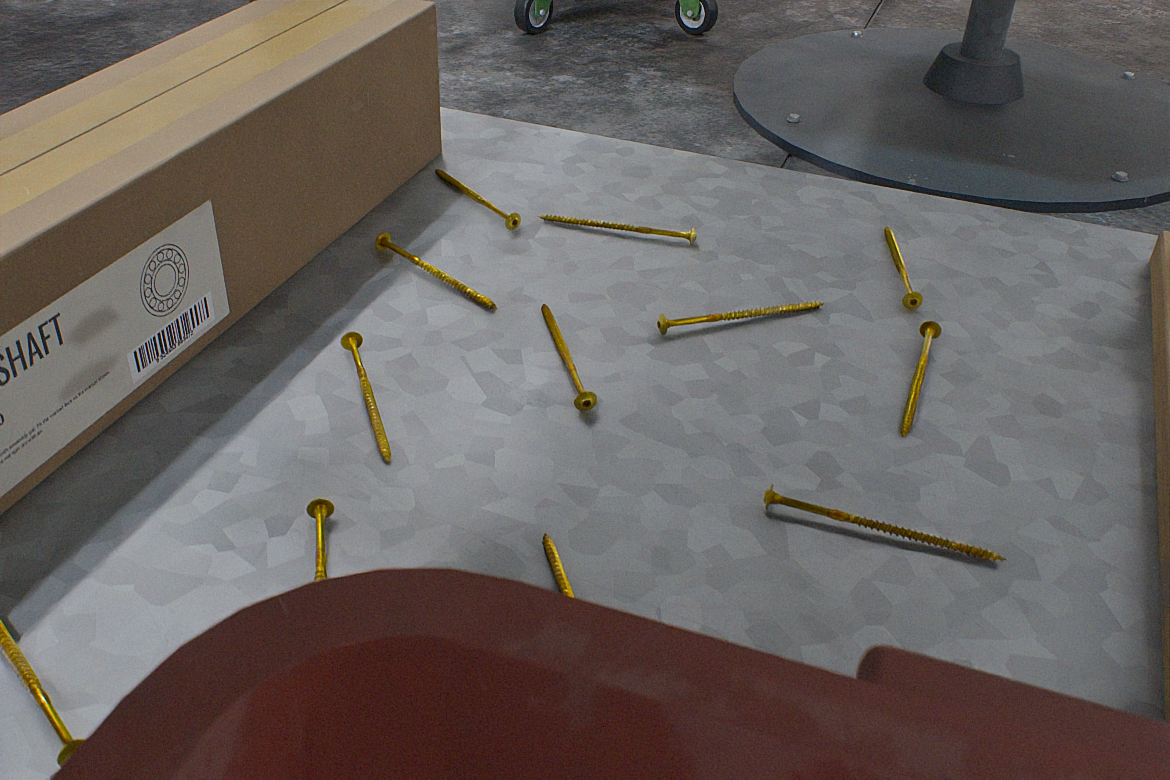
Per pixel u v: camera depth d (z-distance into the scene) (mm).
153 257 424
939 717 162
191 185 436
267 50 522
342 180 544
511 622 174
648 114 1346
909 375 472
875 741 158
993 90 1327
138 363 429
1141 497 411
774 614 356
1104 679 339
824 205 605
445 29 1586
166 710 158
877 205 608
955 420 446
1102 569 379
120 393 423
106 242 399
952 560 379
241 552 370
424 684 175
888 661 174
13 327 366
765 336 493
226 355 466
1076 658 345
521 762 178
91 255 393
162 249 428
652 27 1628
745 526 390
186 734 155
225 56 513
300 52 522
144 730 155
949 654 345
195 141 434
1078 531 394
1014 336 501
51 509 384
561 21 1636
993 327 506
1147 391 468
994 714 166
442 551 374
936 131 1273
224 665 165
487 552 374
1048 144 1254
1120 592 370
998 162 1216
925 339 486
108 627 342
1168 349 462
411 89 591
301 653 167
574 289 521
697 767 166
